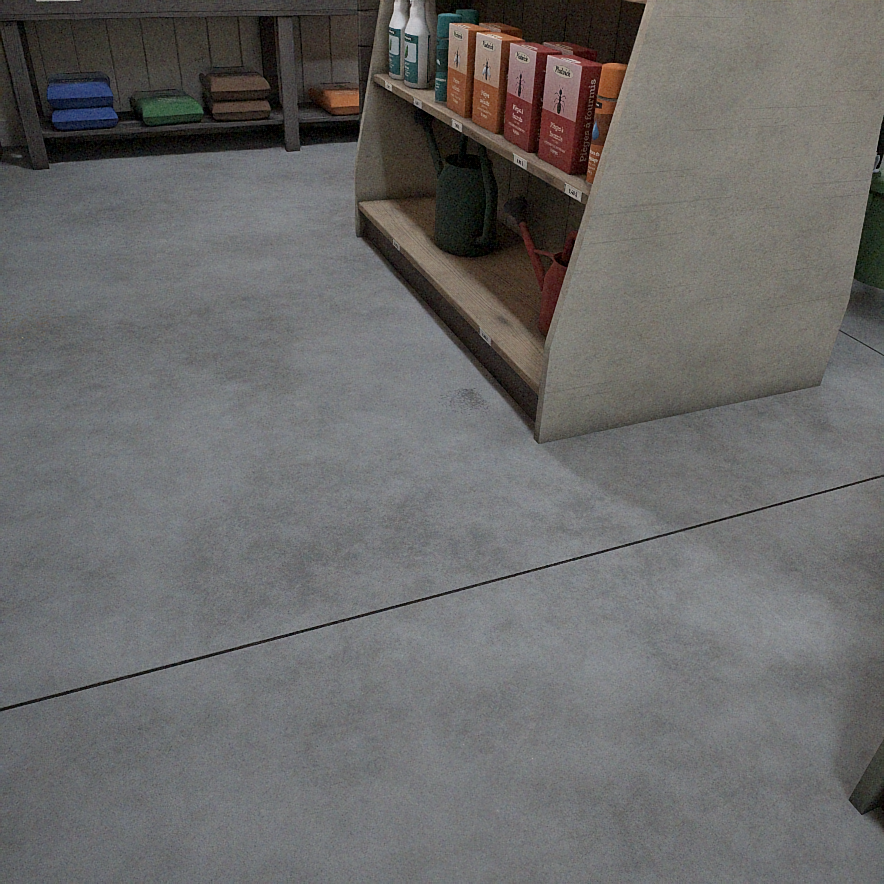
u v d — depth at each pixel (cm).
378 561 132.0
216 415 167.5
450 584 128.1
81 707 106.0
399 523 140.3
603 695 110.8
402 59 222.9
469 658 115.5
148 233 257.1
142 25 337.4
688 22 125.1
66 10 288.3
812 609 126.0
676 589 128.8
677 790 98.9
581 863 90.8
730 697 111.1
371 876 88.8
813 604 126.9
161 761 99.8
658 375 165.1
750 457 161.3
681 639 119.9
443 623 121.0
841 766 102.4
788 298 167.5
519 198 187.4
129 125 325.8
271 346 194.3
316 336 199.6
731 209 148.8
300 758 100.9
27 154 332.2
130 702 107.0
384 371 185.8
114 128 320.8
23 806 94.0
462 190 206.8
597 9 176.7
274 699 108.3
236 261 239.3
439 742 103.6
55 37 327.8
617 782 99.6
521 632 120.0
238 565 130.0
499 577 129.9
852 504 149.3
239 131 374.9
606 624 122.0
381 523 140.1
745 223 151.9
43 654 113.2
